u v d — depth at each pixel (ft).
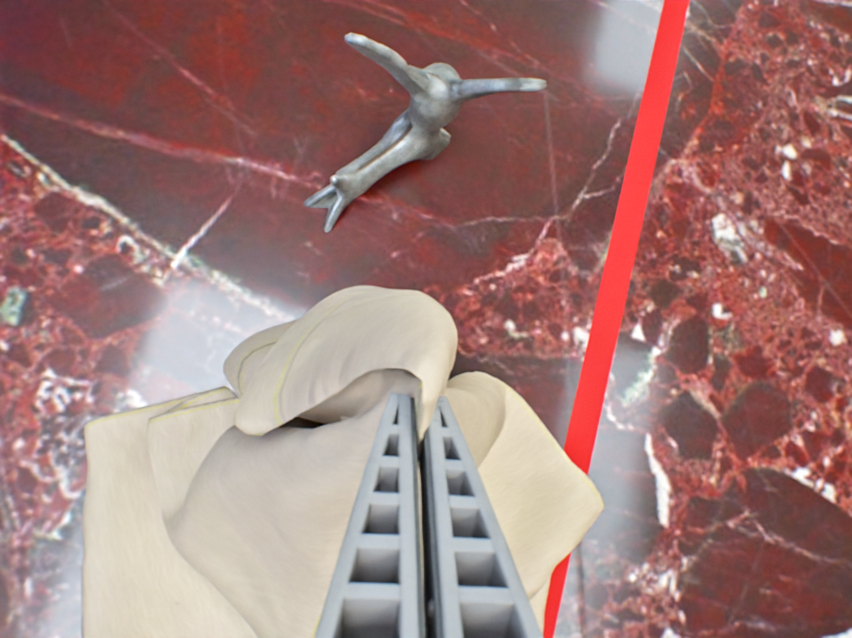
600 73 1.335
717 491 1.217
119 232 1.134
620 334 1.242
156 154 1.167
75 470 1.058
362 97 1.246
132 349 1.104
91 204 1.135
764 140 1.367
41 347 1.082
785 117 1.385
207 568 0.963
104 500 1.018
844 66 1.431
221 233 1.161
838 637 1.204
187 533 0.951
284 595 0.863
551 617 1.131
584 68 1.331
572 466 1.125
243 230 1.167
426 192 1.233
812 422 1.271
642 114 1.332
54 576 1.027
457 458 0.429
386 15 1.284
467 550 0.359
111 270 1.121
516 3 1.333
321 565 0.750
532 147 1.283
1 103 1.142
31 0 1.182
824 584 1.218
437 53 1.287
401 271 1.199
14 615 1.010
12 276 1.095
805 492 1.244
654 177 1.312
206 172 1.176
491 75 1.296
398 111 1.253
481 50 1.303
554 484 1.116
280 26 1.246
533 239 1.249
